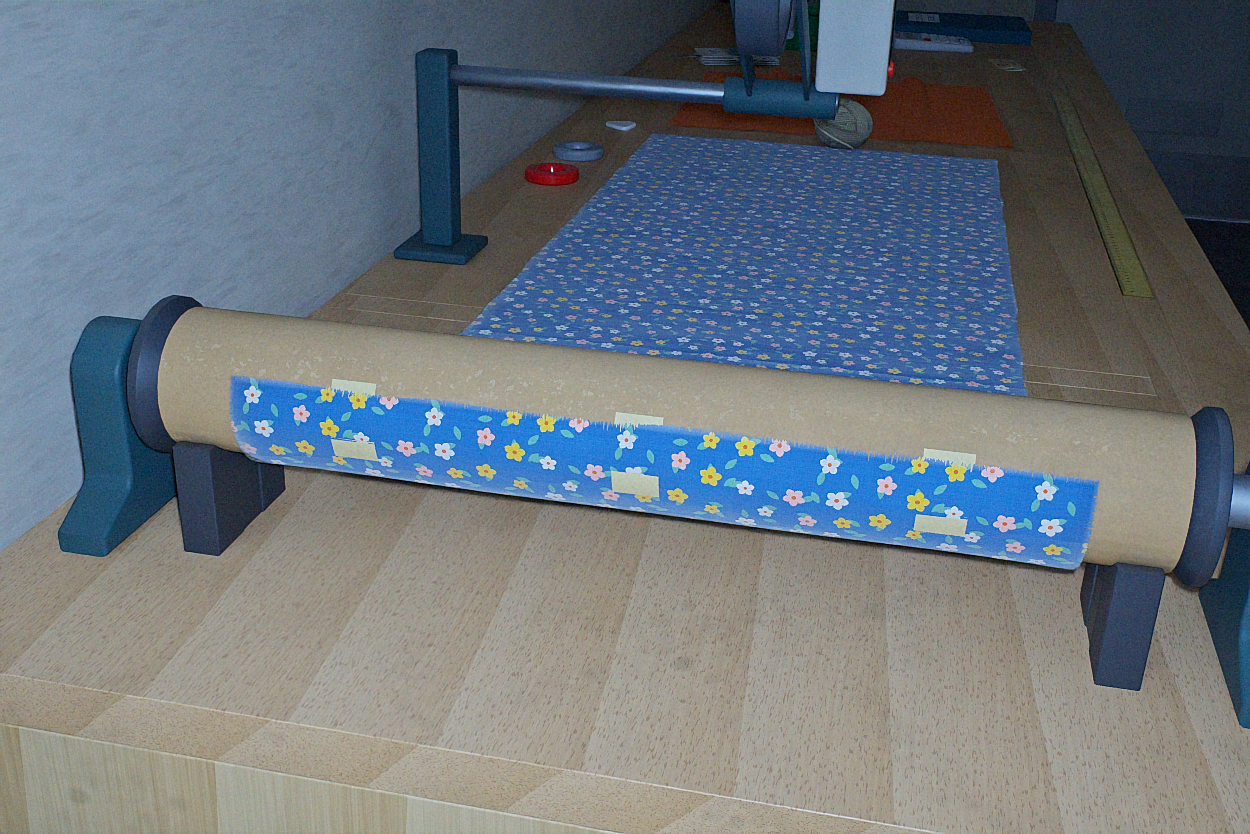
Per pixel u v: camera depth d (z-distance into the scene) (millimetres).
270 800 639
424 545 768
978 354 1067
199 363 715
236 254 996
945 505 644
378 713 625
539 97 1740
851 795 582
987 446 640
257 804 642
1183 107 4742
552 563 754
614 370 685
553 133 1756
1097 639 666
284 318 735
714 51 2298
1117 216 1463
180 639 675
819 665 671
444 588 727
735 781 588
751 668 667
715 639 689
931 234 1373
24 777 669
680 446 665
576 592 727
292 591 719
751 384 673
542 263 1248
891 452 647
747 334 1092
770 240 1337
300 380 704
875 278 1236
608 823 599
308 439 711
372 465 716
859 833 571
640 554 766
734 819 583
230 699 631
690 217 1405
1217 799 587
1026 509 636
